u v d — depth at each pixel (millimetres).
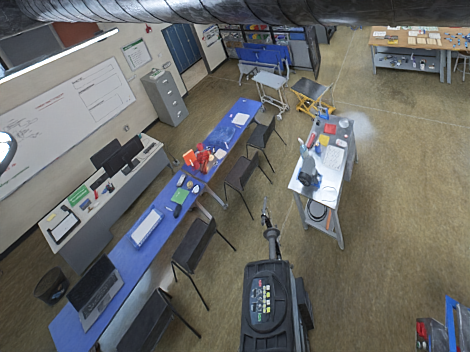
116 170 3395
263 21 509
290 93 5392
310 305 2264
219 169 3943
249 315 1693
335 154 2883
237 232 3019
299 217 3021
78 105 4202
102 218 3097
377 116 4238
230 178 3305
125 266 2364
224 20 570
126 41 4983
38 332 2552
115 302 2122
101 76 4537
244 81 6291
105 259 2325
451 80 4656
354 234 2734
